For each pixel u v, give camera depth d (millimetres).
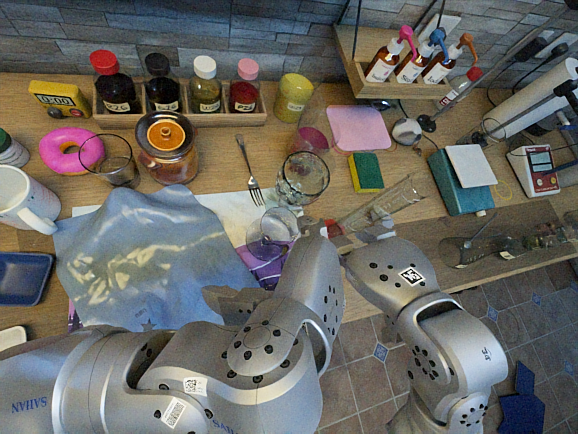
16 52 520
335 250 230
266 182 605
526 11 692
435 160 725
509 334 1690
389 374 1412
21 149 473
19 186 451
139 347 154
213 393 126
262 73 705
